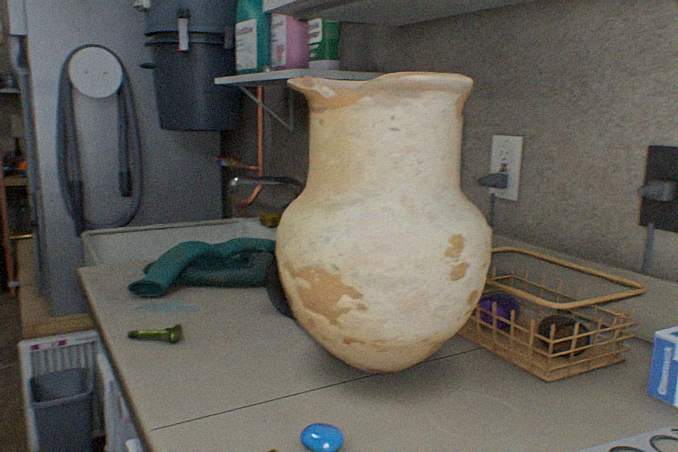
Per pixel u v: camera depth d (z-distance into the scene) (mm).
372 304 563
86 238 1542
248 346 751
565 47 910
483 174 1093
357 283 559
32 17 1888
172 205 2229
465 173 1137
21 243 3162
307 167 1745
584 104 889
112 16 2003
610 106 851
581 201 909
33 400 1928
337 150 587
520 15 983
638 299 791
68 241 2070
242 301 922
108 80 1955
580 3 880
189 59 1787
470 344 769
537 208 987
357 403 611
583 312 871
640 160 818
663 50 776
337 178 591
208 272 998
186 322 829
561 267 900
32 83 1923
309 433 526
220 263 1107
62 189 2002
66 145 1984
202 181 2269
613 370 699
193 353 727
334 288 571
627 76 824
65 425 1863
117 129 2080
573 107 907
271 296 870
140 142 2050
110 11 1997
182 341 763
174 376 664
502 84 1032
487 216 1094
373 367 637
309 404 607
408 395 630
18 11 1929
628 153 833
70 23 1945
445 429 564
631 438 551
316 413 590
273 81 1461
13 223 4249
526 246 958
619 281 734
